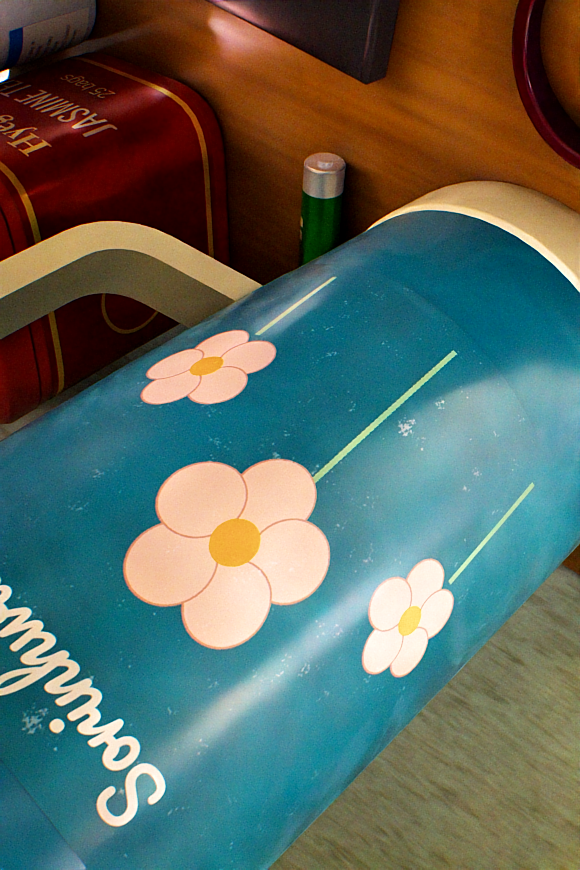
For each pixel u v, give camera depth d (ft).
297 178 1.214
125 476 0.665
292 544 0.696
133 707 0.593
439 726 1.122
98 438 0.689
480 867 1.011
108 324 1.219
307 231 1.180
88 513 0.638
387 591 0.746
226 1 1.080
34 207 1.048
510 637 1.227
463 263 0.917
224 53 1.172
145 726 0.595
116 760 0.578
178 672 0.618
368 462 0.755
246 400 0.739
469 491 0.814
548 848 1.041
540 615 1.260
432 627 0.792
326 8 1.010
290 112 1.163
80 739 0.566
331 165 1.136
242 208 1.299
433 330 0.847
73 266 0.888
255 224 1.301
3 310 0.847
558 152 0.939
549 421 0.893
